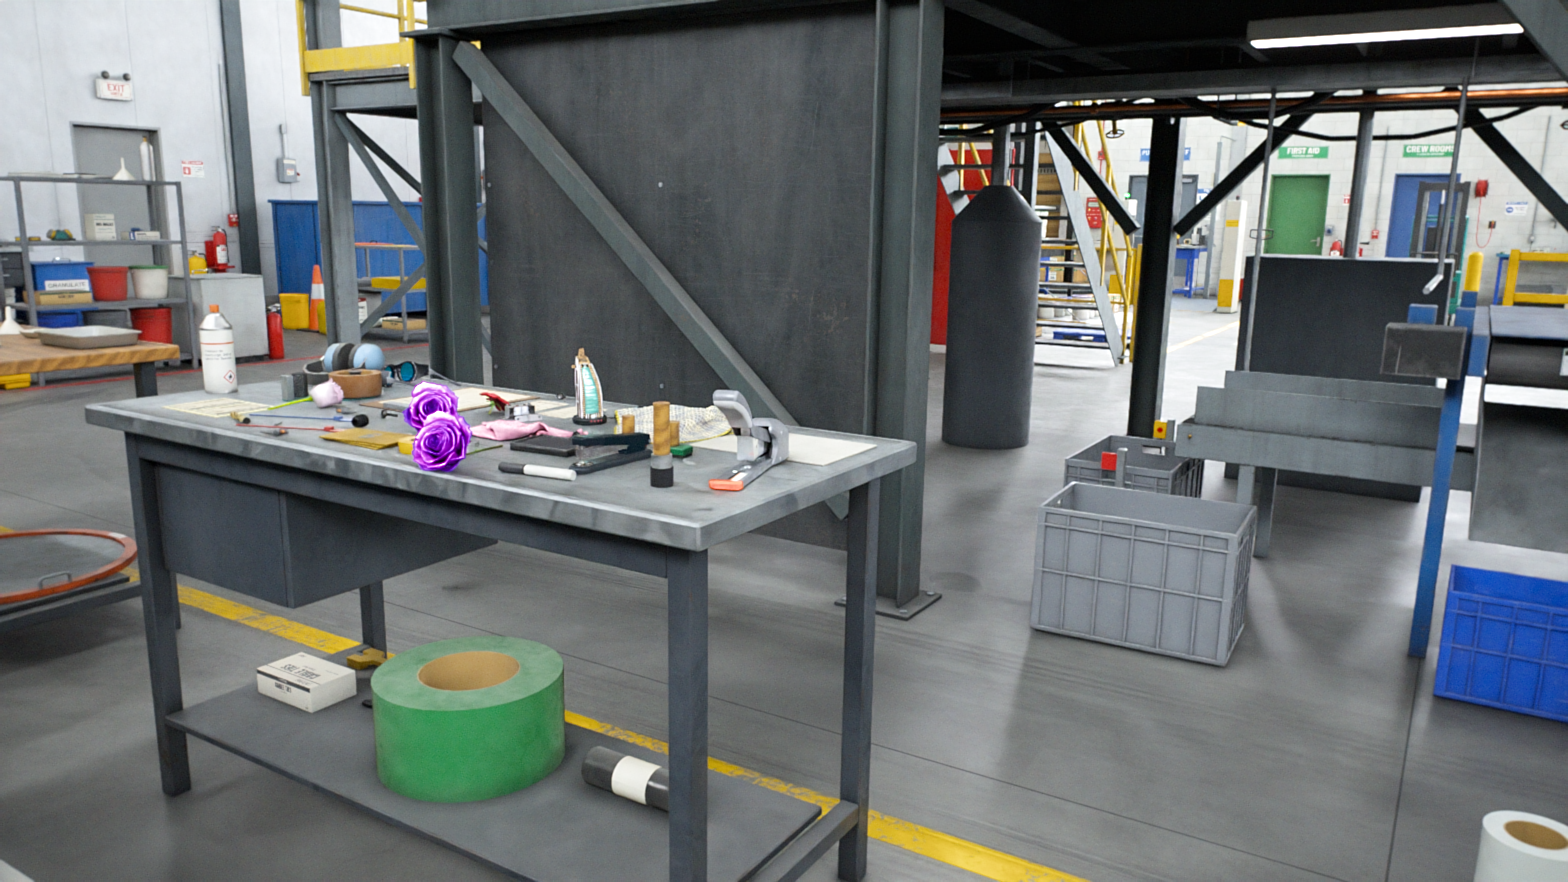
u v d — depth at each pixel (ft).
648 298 14.183
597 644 11.302
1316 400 12.402
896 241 11.880
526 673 7.433
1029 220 20.428
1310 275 17.874
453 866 7.442
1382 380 17.579
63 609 10.535
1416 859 7.707
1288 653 11.359
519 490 5.535
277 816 8.018
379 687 7.179
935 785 8.605
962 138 27.459
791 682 10.459
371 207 41.277
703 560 5.314
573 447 6.369
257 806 8.147
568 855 6.437
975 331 20.801
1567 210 17.766
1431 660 11.236
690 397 14.090
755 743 9.241
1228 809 8.323
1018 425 21.206
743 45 12.835
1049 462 20.097
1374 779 8.808
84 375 28.446
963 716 9.804
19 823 7.873
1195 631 11.014
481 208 32.368
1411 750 9.305
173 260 41.024
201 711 8.193
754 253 13.225
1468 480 11.643
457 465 6.034
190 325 29.524
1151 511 12.272
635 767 6.994
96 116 38.175
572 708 9.837
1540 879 5.123
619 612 12.215
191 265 41.004
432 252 15.514
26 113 36.353
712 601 12.609
